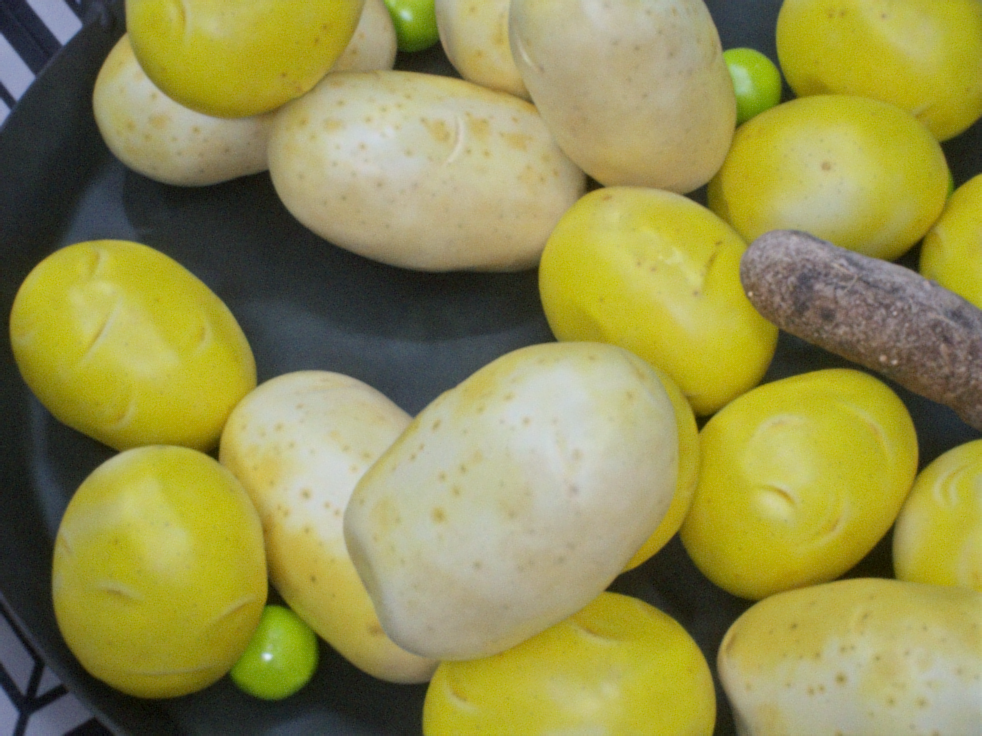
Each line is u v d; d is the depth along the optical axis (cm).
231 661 70.3
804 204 77.5
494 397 64.4
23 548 75.5
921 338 73.4
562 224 78.0
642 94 74.8
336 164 77.7
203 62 75.6
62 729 73.8
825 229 77.6
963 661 65.7
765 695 68.9
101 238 83.7
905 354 73.5
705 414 77.7
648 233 76.0
